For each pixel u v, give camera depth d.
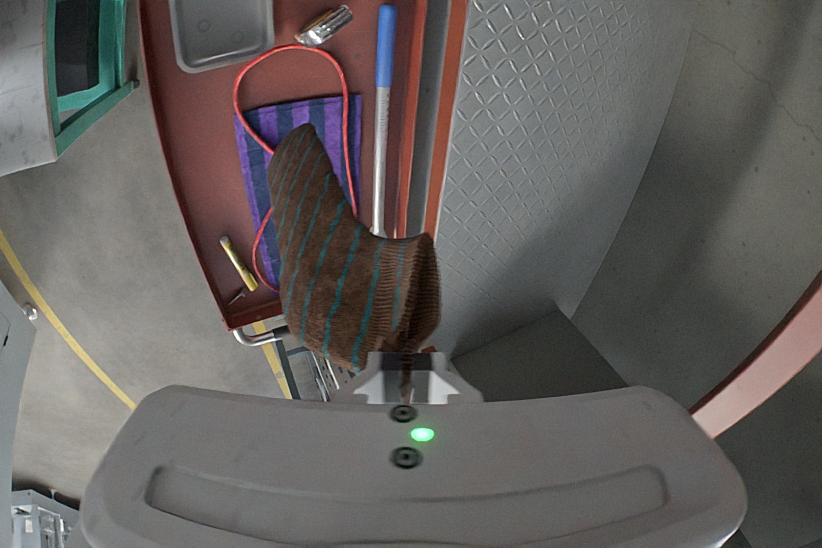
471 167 0.576
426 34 0.493
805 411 0.499
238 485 0.070
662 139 0.836
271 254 0.588
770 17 0.351
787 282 0.560
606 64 0.543
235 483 0.070
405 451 0.085
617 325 1.212
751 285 0.676
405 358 0.151
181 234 1.205
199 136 0.393
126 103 0.767
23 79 0.206
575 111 0.597
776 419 0.599
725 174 0.679
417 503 0.072
